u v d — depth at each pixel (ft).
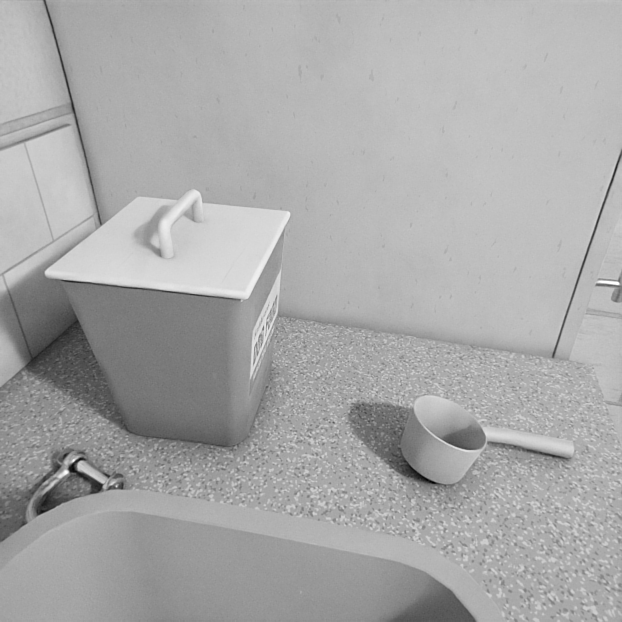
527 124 1.673
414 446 1.466
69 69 1.917
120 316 1.334
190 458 1.567
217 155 1.953
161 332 1.346
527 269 1.913
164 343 1.369
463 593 0.870
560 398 1.835
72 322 2.106
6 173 1.706
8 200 1.725
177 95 1.874
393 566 0.919
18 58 1.745
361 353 2.007
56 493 1.463
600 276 3.586
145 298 1.286
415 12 1.587
